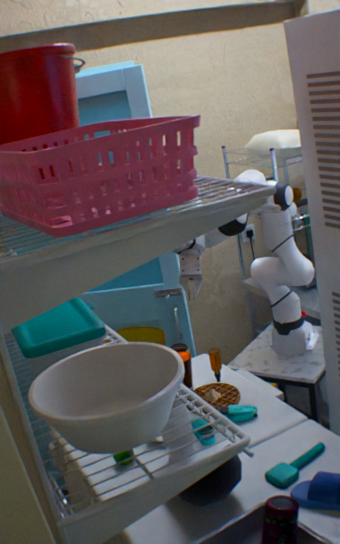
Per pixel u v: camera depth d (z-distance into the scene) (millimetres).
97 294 2565
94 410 932
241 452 1645
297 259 2244
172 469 1608
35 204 699
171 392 796
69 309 1131
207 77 2960
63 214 660
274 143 2699
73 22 2496
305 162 1756
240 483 1499
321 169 1698
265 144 2757
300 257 2253
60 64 981
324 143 1651
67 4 2467
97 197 674
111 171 672
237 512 1395
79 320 1068
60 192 930
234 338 3346
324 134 1640
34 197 697
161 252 693
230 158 3109
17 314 632
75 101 1042
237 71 3028
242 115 3091
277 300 2321
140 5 2610
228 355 3351
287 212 2230
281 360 2341
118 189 895
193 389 2010
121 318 2585
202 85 2957
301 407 2958
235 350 3366
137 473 1617
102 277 667
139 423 783
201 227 710
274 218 2214
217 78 2986
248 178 2020
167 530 1378
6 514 517
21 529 515
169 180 714
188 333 2564
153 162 695
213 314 3252
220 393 1924
